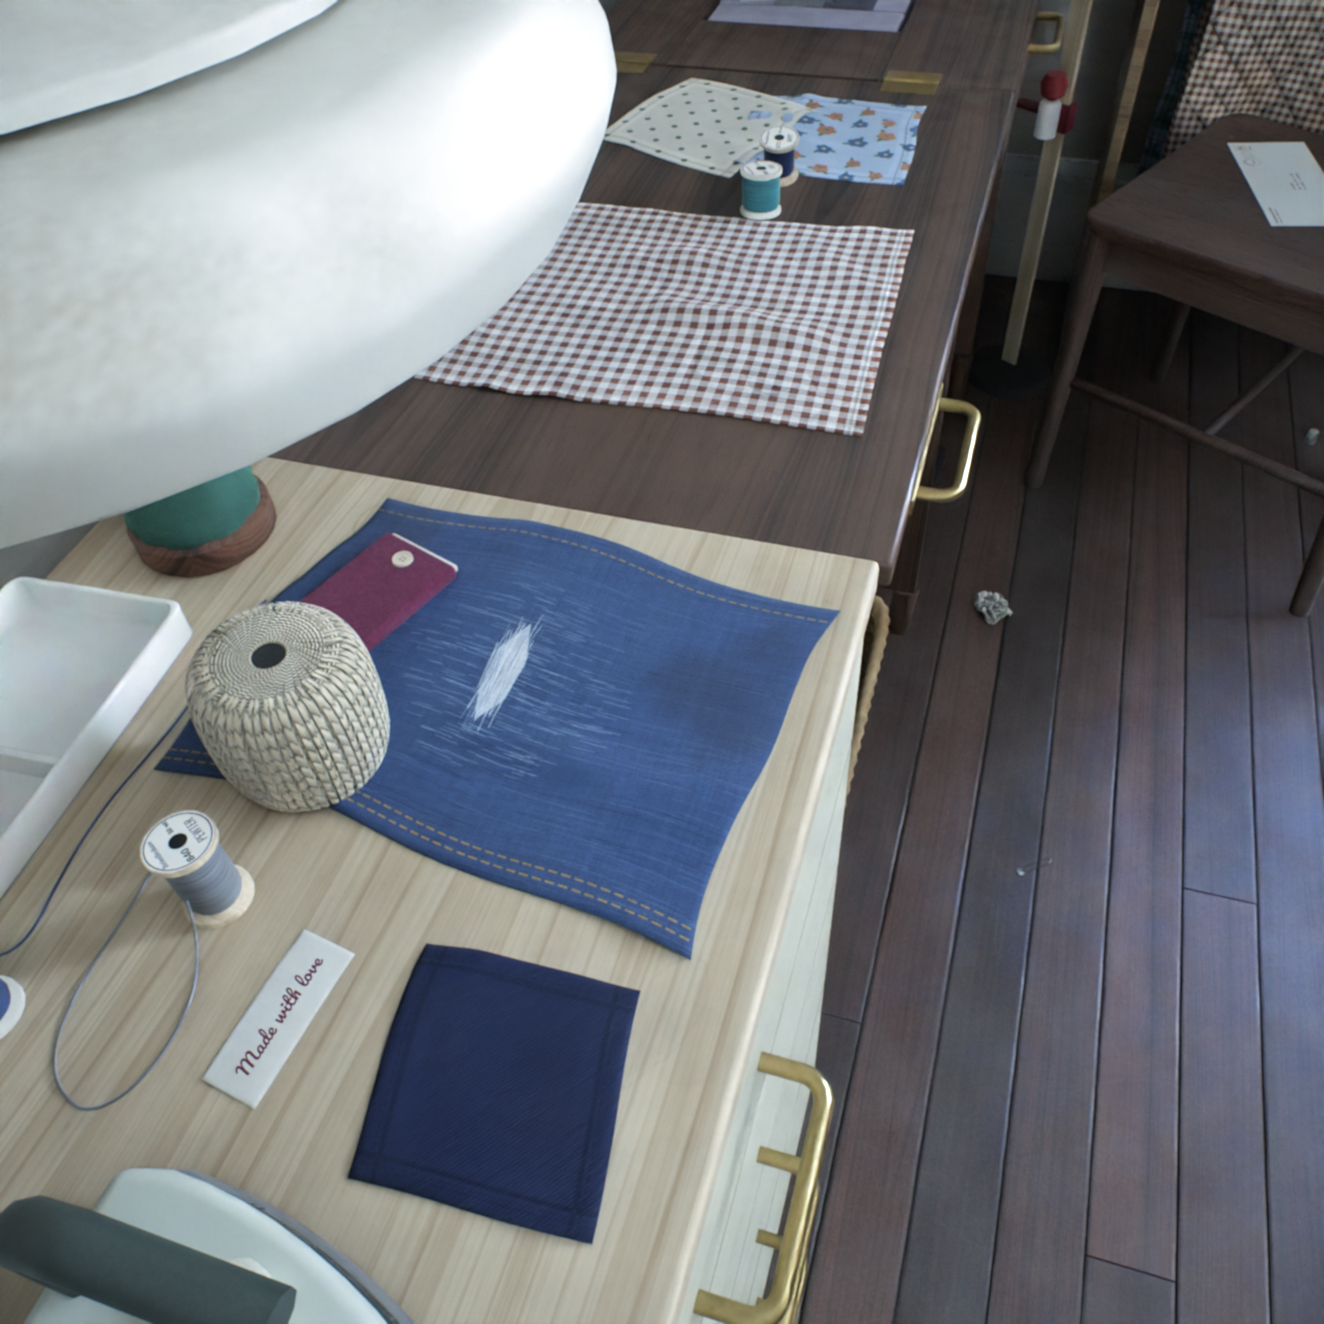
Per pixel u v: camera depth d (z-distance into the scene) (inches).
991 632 62.17
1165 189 58.35
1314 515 67.16
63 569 23.60
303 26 4.03
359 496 24.74
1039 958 49.12
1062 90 62.33
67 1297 12.88
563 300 31.34
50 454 3.23
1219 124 63.06
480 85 3.90
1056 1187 42.83
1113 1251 41.27
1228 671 59.42
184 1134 15.57
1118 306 83.34
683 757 19.38
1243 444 71.93
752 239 33.08
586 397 28.21
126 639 21.90
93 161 3.34
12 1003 16.85
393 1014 16.60
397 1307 13.69
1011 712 58.34
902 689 59.73
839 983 48.81
